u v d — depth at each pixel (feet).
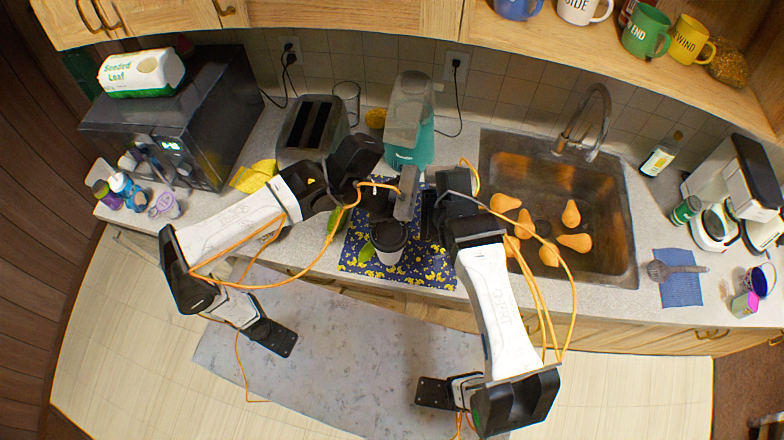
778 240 2.973
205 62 2.973
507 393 1.143
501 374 1.195
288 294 2.853
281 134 2.914
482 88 3.389
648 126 3.200
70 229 5.392
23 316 4.062
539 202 3.972
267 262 3.083
